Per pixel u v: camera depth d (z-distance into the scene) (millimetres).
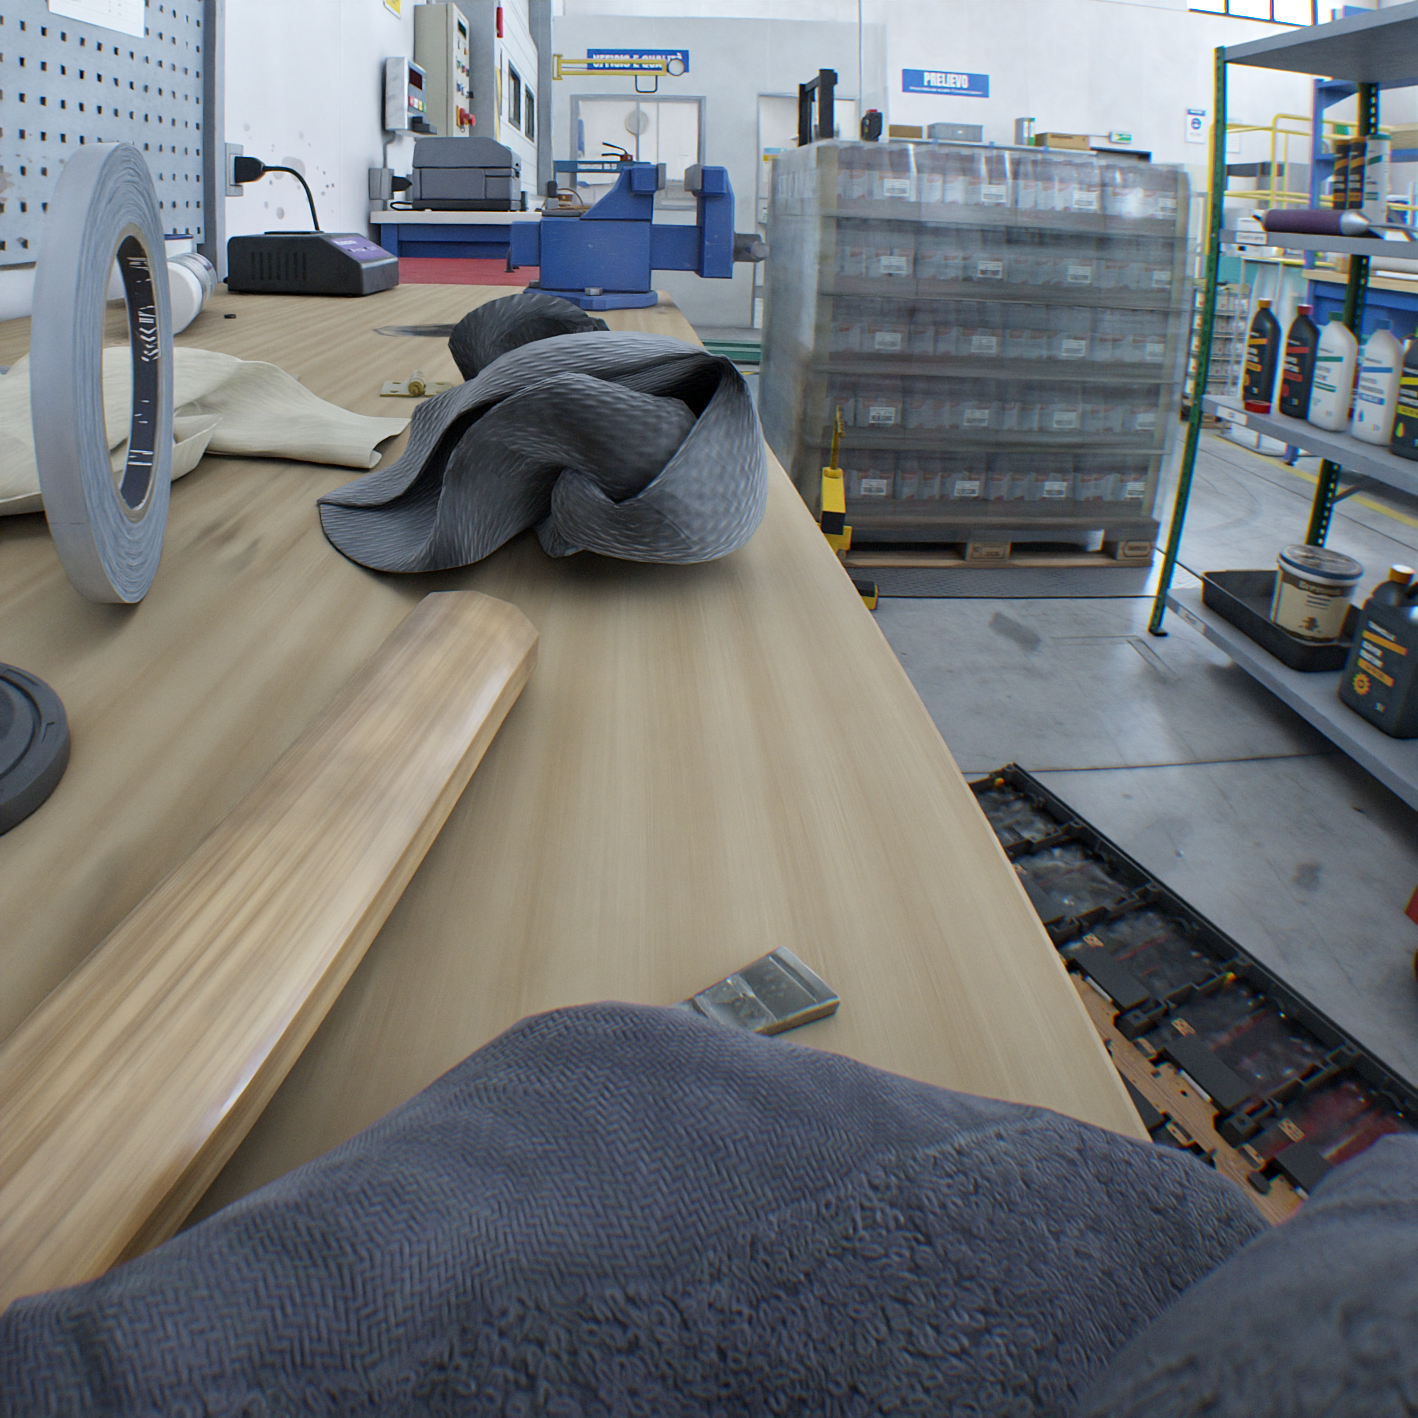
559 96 7561
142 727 178
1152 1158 55
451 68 2715
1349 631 1388
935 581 2225
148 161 1122
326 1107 90
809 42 6998
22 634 217
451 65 2714
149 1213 60
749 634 220
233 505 326
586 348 282
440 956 117
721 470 243
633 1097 63
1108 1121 73
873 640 211
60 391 179
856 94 6975
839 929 116
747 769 162
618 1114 61
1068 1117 62
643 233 975
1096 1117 74
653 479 243
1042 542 2435
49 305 181
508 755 171
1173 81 8973
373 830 117
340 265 1082
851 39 6908
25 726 162
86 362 190
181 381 389
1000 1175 54
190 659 210
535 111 5758
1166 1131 539
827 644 211
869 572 2322
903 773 154
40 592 243
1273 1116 514
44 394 179
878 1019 97
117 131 1042
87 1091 68
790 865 132
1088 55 9225
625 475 241
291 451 378
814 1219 51
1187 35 8821
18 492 307
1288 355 1462
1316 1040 573
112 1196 59
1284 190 4677
